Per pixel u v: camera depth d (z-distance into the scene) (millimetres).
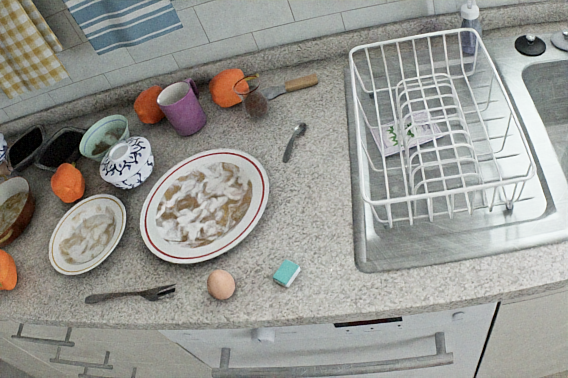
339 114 872
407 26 924
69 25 987
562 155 841
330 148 821
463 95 807
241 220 754
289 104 938
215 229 774
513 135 710
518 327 721
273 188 801
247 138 909
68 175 914
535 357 880
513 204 614
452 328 711
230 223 772
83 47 1036
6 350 1172
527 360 893
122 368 1068
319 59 1010
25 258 889
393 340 757
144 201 884
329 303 625
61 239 866
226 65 1041
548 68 797
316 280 656
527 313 673
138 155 876
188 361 940
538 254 559
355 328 707
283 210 762
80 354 1023
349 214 714
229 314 662
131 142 905
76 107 1170
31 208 967
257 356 861
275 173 823
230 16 957
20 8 868
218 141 932
